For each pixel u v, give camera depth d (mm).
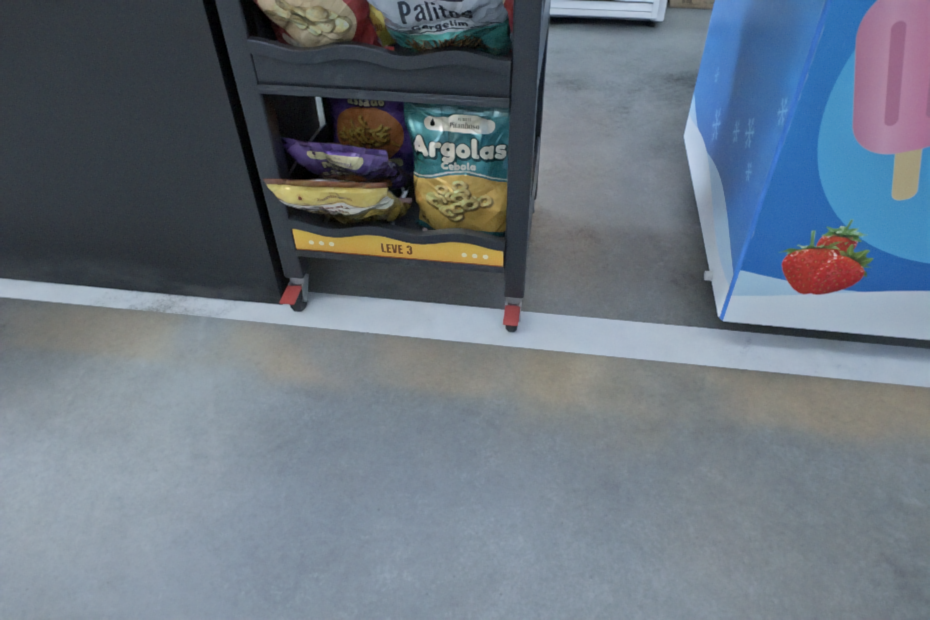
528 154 941
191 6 867
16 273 1260
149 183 1071
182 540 880
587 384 1076
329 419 1026
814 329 1167
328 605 815
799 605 812
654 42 2146
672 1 2371
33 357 1127
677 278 1272
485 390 1068
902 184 879
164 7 873
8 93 995
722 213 1120
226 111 963
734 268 1018
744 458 970
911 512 904
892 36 761
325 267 1302
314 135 1238
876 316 1028
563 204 1460
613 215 1428
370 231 1064
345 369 1103
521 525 893
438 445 989
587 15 2225
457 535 883
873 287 993
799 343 1141
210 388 1074
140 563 856
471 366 1106
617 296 1234
